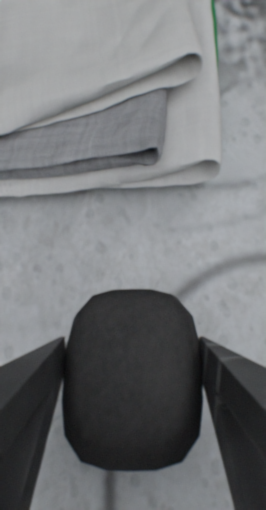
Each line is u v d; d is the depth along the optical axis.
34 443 0.113
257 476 0.106
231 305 0.160
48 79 0.167
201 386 0.130
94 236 0.169
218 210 0.173
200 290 0.162
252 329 0.157
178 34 0.162
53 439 0.144
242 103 0.190
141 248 0.167
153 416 0.116
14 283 0.163
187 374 0.123
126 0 0.185
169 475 0.141
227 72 0.196
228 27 0.205
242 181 0.177
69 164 0.160
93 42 0.177
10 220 0.172
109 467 0.122
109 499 0.137
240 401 0.101
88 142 0.155
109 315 0.130
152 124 0.153
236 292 0.161
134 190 0.176
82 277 0.163
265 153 0.182
